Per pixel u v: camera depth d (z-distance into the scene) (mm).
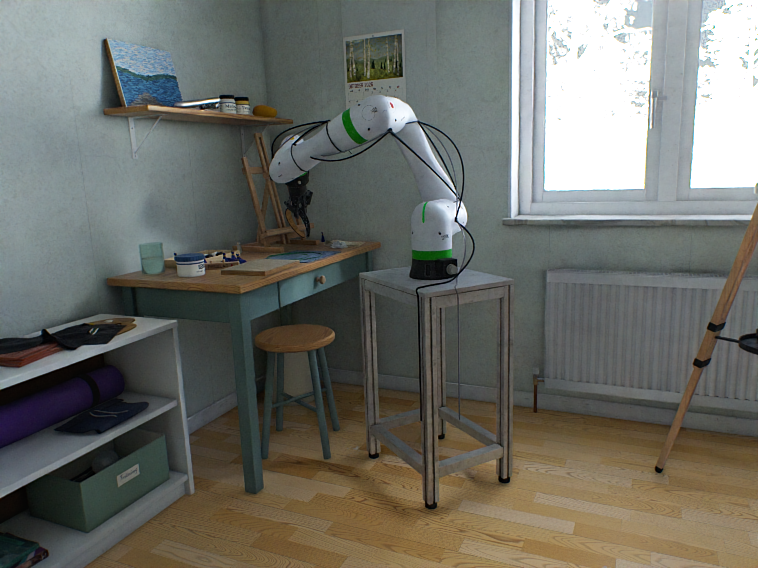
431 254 1941
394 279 1985
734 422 2327
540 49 2532
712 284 2196
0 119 1737
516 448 2288
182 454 2019
